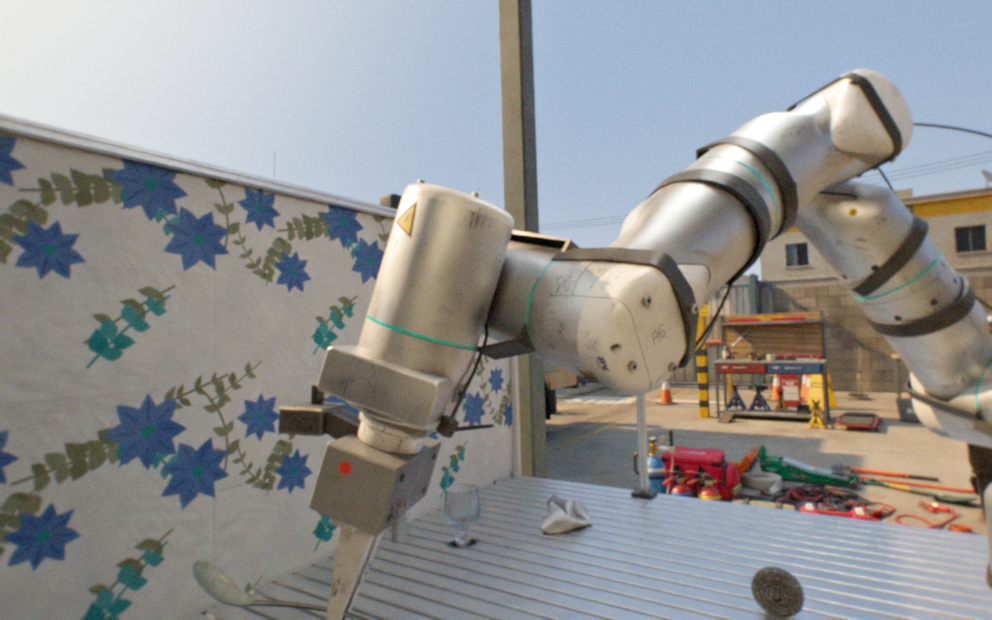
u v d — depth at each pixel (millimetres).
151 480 922
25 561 780
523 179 2007
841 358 10464
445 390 426
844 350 10443
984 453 3367
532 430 1953
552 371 6673
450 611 955
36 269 809
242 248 1082
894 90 581
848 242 654
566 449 6016
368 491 426
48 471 808
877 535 1239
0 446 765
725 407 8161
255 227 1108
